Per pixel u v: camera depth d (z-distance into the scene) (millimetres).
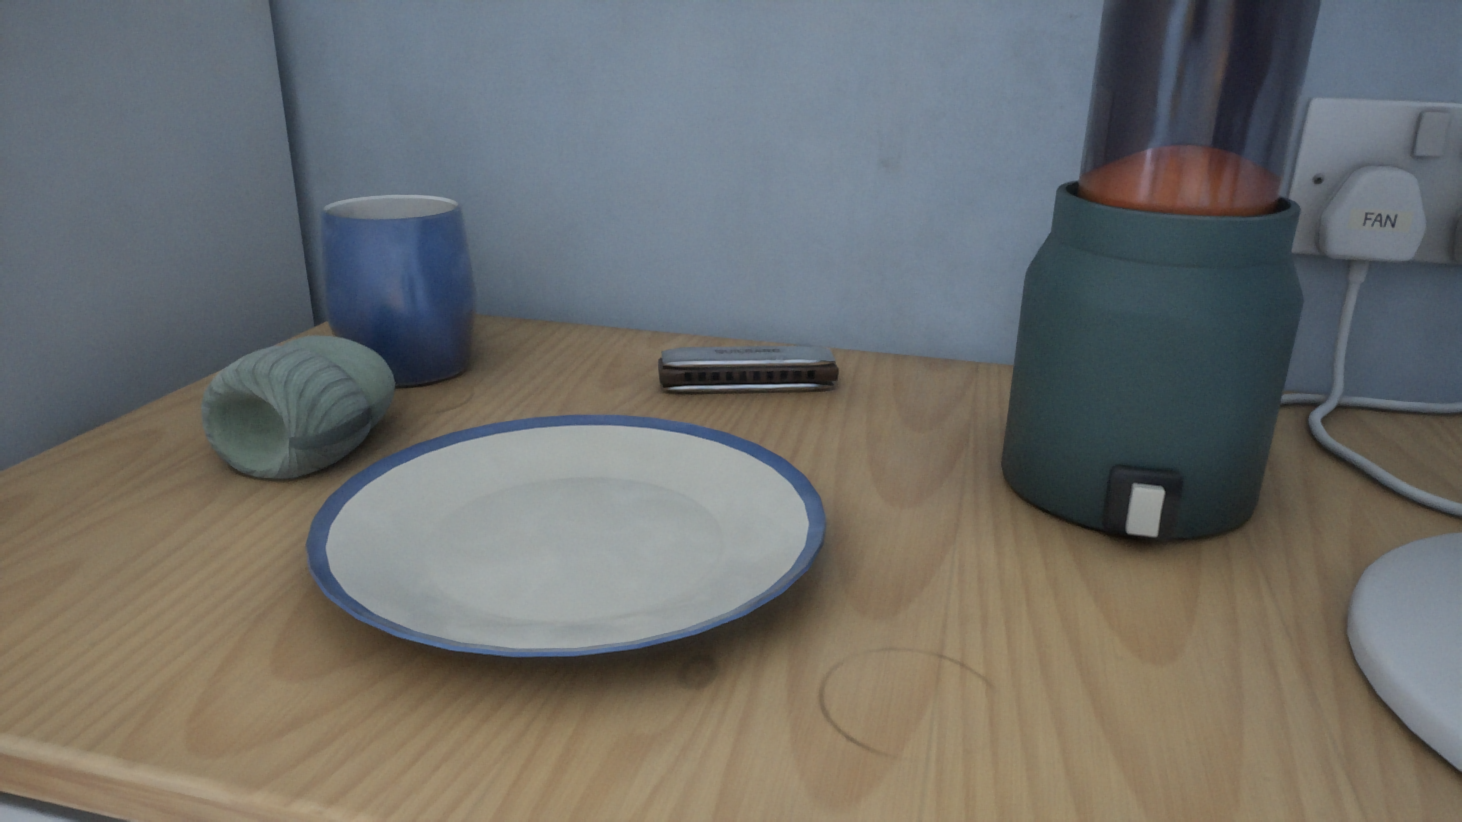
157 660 352
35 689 337
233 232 683
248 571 407
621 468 480
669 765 309
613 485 469
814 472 500
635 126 681
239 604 385
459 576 394
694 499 457
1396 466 518
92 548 421
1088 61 600
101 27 567
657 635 339
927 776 306
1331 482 499
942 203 650
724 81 656
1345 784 306
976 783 304
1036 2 596
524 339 682
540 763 309
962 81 621
